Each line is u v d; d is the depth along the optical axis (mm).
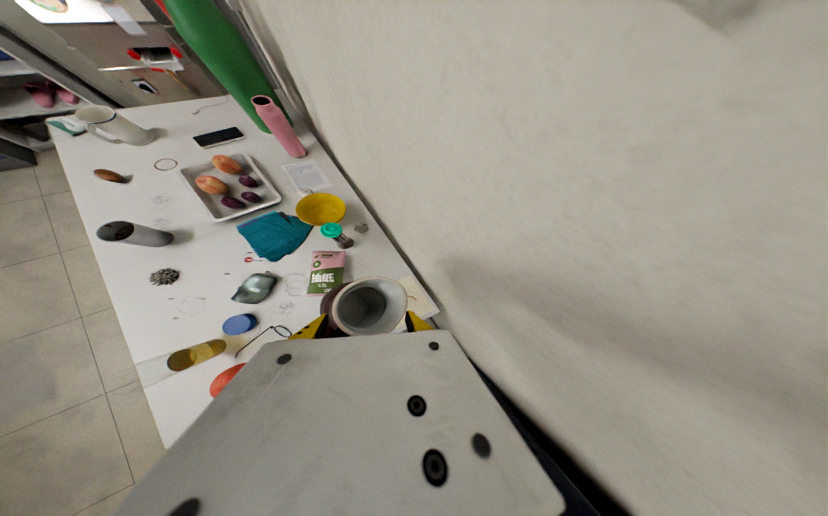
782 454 80
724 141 51
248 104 511
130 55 840
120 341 975
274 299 490
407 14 110
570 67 67
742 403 82
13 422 838
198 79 1000
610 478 251
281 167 612
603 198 81
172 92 1013
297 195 590
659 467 153
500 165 115
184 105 634
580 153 79
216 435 53
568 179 89
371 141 278
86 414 877
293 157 623
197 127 615
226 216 538
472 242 199
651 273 82
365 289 247
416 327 143
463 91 108
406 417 63
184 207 530
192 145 592
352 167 516
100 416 881
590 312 122
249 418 58
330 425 58
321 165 636
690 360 89
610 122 67
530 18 69
